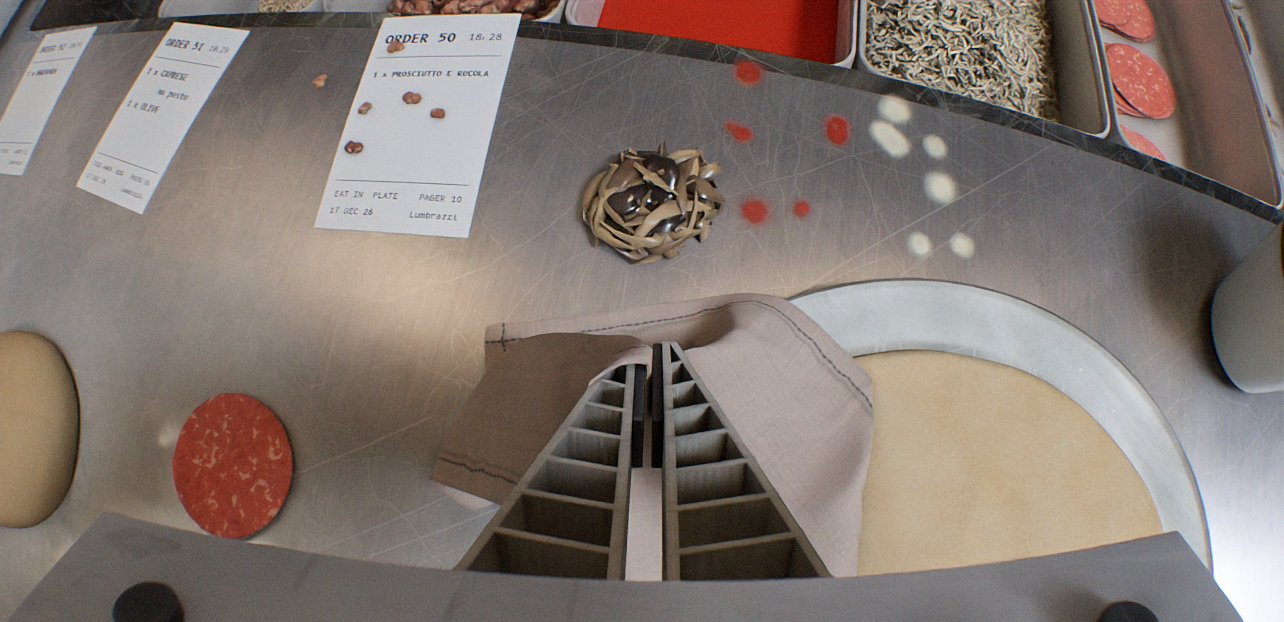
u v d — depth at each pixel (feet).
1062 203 0.931
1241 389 0.785
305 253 1.052
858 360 0.871
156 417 0.995
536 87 1.097
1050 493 0.776
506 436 0.678
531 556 0.292
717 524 0.313
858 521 0.773
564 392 0.552
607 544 0.317
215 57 1.232
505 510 0.308
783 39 1.359
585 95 1.081
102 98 1.263
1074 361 0.830
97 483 0.971
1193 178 0.911
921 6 1.290
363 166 1.088
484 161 1.062
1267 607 0.654
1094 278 0.887
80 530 0.945
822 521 0.782
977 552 0.768
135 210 1.135
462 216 1.035
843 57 1.179
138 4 1.871
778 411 0.855
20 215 1.198
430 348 0.977
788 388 0.858
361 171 1.085
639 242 0.949
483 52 1.133
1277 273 0.608
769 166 1.006
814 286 0.940
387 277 1.020
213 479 0.942
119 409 1.009
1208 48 1.208
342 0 1.377
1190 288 0.854
